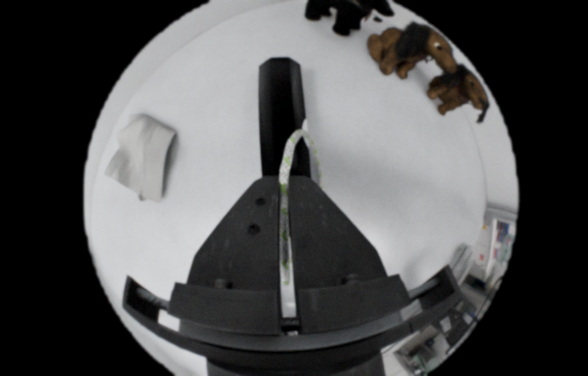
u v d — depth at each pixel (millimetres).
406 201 217
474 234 275
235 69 165
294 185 90
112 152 139
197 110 166
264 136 144
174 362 200
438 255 246
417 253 233
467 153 237
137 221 166
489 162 219
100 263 133
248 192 83
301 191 86
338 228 67
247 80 170
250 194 82
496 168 191
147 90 140
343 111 191
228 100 171
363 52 183
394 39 118
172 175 171
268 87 133
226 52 158
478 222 274
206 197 181
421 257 236
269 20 155
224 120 173
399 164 209
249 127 179
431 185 222
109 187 145
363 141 198
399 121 202
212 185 180
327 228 66
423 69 200
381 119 198
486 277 588
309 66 178
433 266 247
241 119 176
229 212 70
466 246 247
